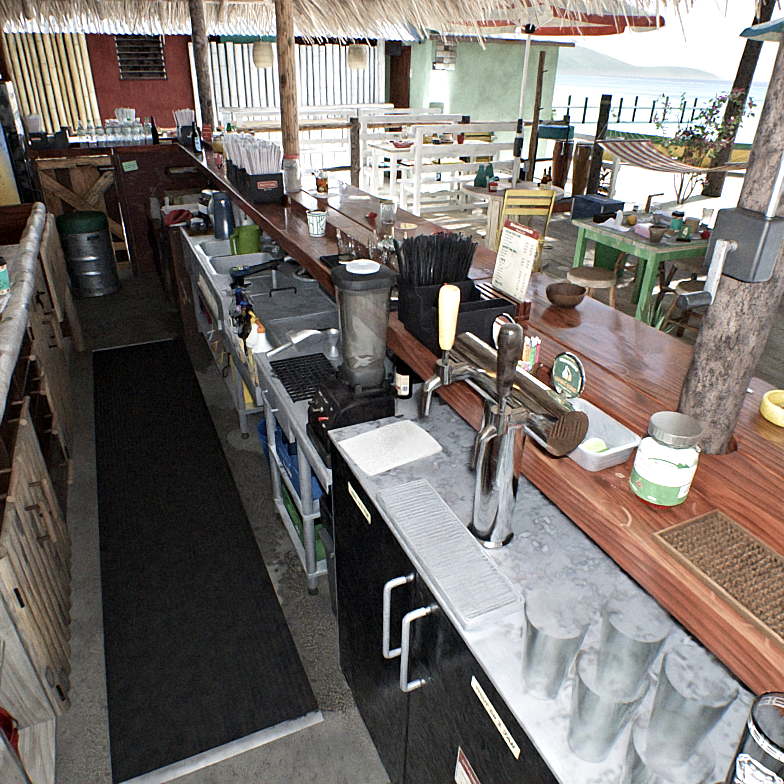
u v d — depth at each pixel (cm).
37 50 715.8
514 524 115.2
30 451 191.3
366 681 157.9
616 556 90.4
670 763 74.9
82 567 229.2
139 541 242.1
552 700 82.8
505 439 98.1
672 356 134.4
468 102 876.9
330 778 162.3
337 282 141.6
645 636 92.5
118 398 344.5
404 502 120.1
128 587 220.5
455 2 341.3
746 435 105.6
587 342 140.4
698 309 491.9
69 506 260.7
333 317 254.2
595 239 430.8
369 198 286.0
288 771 163.7
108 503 262.5
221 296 272.4
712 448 101.5
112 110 775.1
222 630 204.7
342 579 160.3
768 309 89.0
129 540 242.4
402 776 143.3
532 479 107.7
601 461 100.4
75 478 278.3
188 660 193.9
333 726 175.7
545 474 103.7
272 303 265.6
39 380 243.7
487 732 92.1
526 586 101.4
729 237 83.8
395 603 122.1
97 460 290.9
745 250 81.9
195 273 351.0
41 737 159.9
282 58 277.9
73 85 752.0
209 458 293.9
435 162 761.0
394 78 940.4
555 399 86.8
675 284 547.4
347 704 182.0
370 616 141.6
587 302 164.4
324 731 174.2
